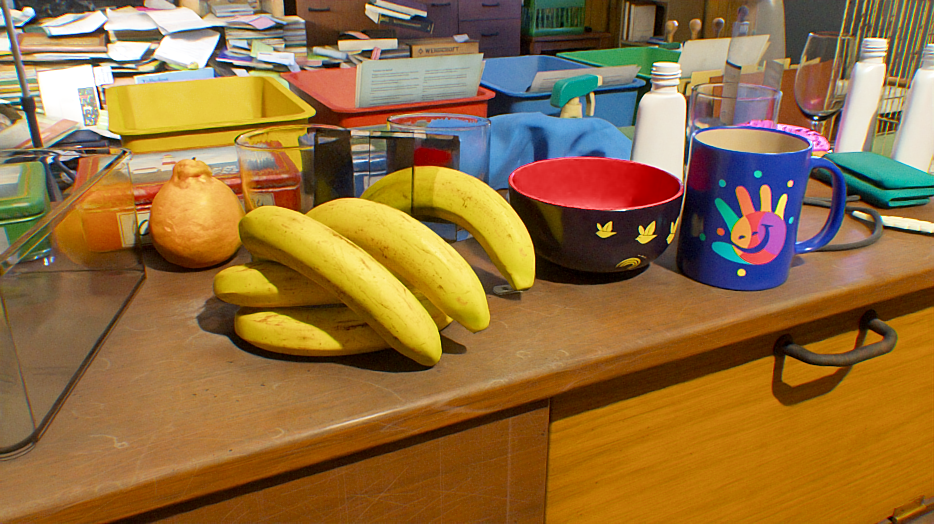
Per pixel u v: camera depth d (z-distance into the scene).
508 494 0.470
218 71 3.296
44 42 3.166
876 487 0.726
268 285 0.422
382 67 1.157
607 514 0.557
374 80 1.167
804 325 0.578
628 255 0.510
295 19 3.694
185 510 0.372
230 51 3.439
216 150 0.674
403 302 0.394
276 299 0.426
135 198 0.570
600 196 0.614
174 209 0.526
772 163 0.485
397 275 0.444
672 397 0.540
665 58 1.802
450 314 0.417
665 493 0.579
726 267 0.519
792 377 0.596
